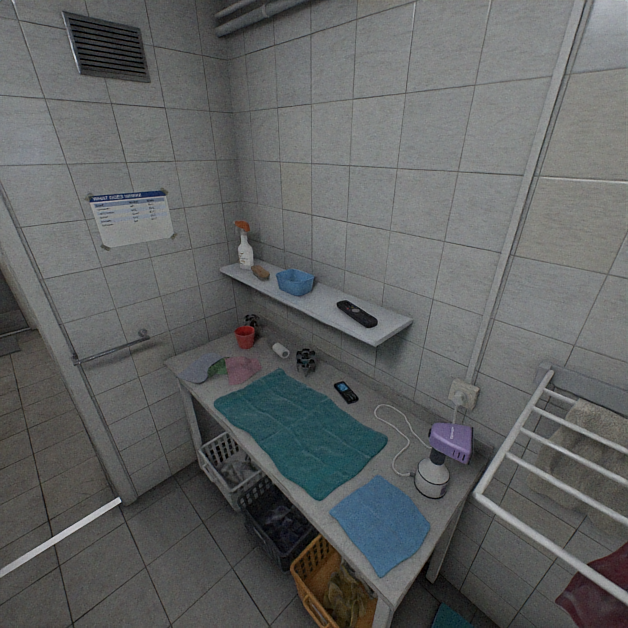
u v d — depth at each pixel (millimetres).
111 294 1419
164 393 1780
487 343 1003
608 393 803
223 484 1700
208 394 1417
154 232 1454
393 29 893
